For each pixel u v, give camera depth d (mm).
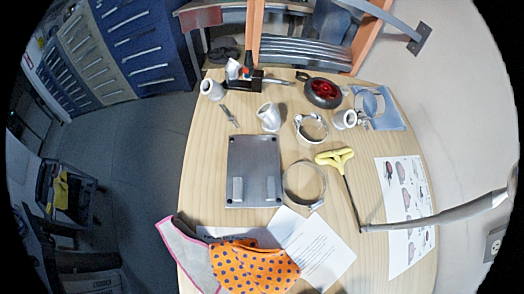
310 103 337
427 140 285
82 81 870
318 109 330
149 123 1307
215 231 209
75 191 700
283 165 265
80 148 1104
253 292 157
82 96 1033
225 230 211
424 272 143
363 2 192
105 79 1018
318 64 432
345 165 271
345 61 436
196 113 308
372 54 477
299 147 283
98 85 1018
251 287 160
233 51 1478
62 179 419
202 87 296
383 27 356
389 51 377
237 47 1582
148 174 1076
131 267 692
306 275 181
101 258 486
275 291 150
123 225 848
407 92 345
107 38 639
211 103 322
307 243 206
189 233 195
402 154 291
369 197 242
